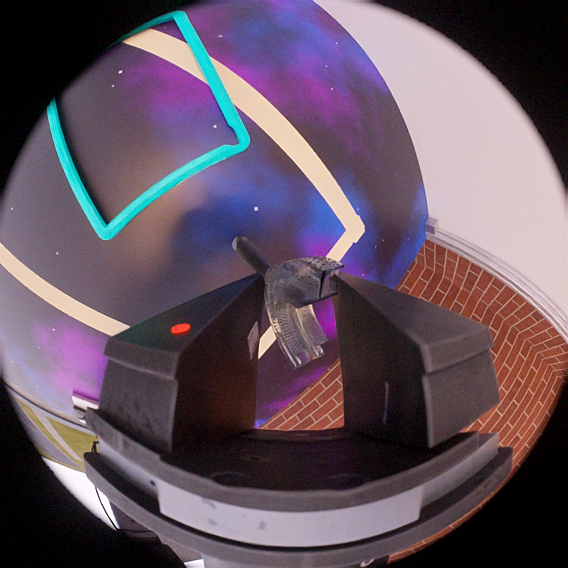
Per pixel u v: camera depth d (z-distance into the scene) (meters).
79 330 0.133
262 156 0.167
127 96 0.054
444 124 0.142
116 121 0.066
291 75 0.114
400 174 0.277
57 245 0.082
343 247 0.297
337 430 0.060
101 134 0.064
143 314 0.185
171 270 0.183
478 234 0.278
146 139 0.099
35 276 0.065
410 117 0.190
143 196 0.119
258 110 0.133
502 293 0.371
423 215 0.399
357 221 0.283
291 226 0.231
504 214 0.157
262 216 0.206
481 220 0.239
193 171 0.133
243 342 0.066
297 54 0.092
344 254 0.307
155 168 0.121
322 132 0.177
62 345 0.116
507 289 0.330
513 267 0.201
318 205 0.234
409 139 0.240
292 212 0.222
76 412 0.133
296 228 0.236
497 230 0.204
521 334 0.300
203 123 0.119
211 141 0.134
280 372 0.407
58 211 0.069
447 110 0.109
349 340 0.070
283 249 0.244
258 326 0.095
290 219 0.225
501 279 0.244
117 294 0.156
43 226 0.059
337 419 0.851
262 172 0.178
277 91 0.124
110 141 0.076
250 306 0.080
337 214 0.256
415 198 0.341
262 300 0.109
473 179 0.184
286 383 0.456
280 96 0.130
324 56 0.099
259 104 0.128
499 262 0.242
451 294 0.716
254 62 0.089
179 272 0.189
